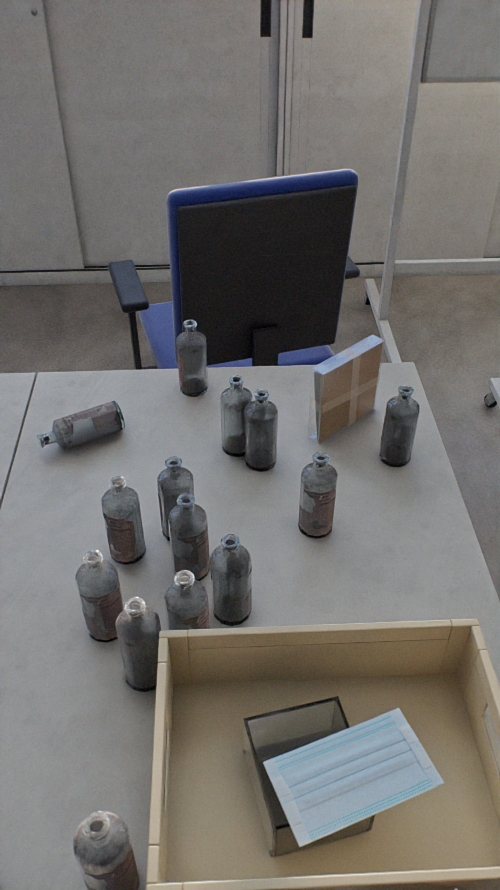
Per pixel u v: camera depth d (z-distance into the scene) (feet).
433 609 3.672
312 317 6.194
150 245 10.695
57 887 2.759
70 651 3.500
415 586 3.776
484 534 7.320
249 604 3.583
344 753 2.835
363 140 9.783
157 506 4.191
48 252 10.608
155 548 3.964
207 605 3.295
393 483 4.323
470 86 9.406
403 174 8.320
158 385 5.019
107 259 10.807
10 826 2.919
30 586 3.780
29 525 4.086
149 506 4.191
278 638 3.132
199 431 4.667
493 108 9.592
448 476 4.365
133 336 6.757
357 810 2.680
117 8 8.751
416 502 4.210
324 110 9.517
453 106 9.555
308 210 5.455
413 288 10.812
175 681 3.308
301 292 5.975
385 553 3.936
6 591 3.757
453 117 9.644
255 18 8.881
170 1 8.728
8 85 9.164
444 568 3.861
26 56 8.964
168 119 9.585
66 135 9.658
